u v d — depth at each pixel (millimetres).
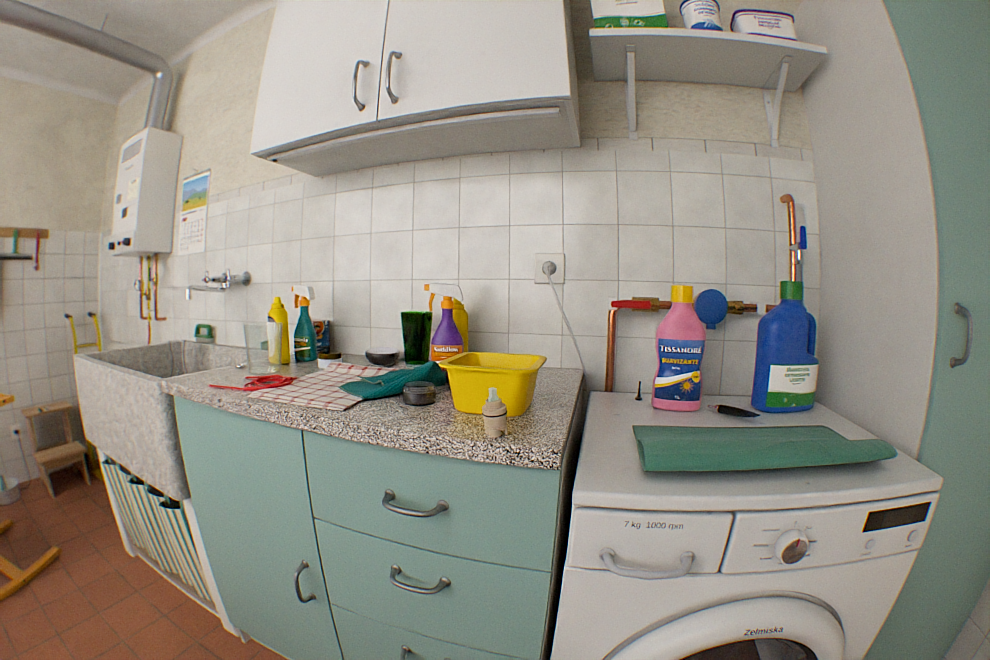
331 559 689
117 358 1206
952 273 374
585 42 1007
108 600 833
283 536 727
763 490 413
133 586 960
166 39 1414
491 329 1153
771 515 393
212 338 1530
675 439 528
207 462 788
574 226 1064
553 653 496
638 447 603
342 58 890
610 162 1020
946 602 342
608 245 1040
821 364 849
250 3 1348
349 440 646
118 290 1834
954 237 366
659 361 815
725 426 671
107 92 1689
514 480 564
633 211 1013
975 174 327
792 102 836
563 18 722
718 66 811
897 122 446
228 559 812
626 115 996
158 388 799
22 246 1351
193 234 1536
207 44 1511
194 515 871
